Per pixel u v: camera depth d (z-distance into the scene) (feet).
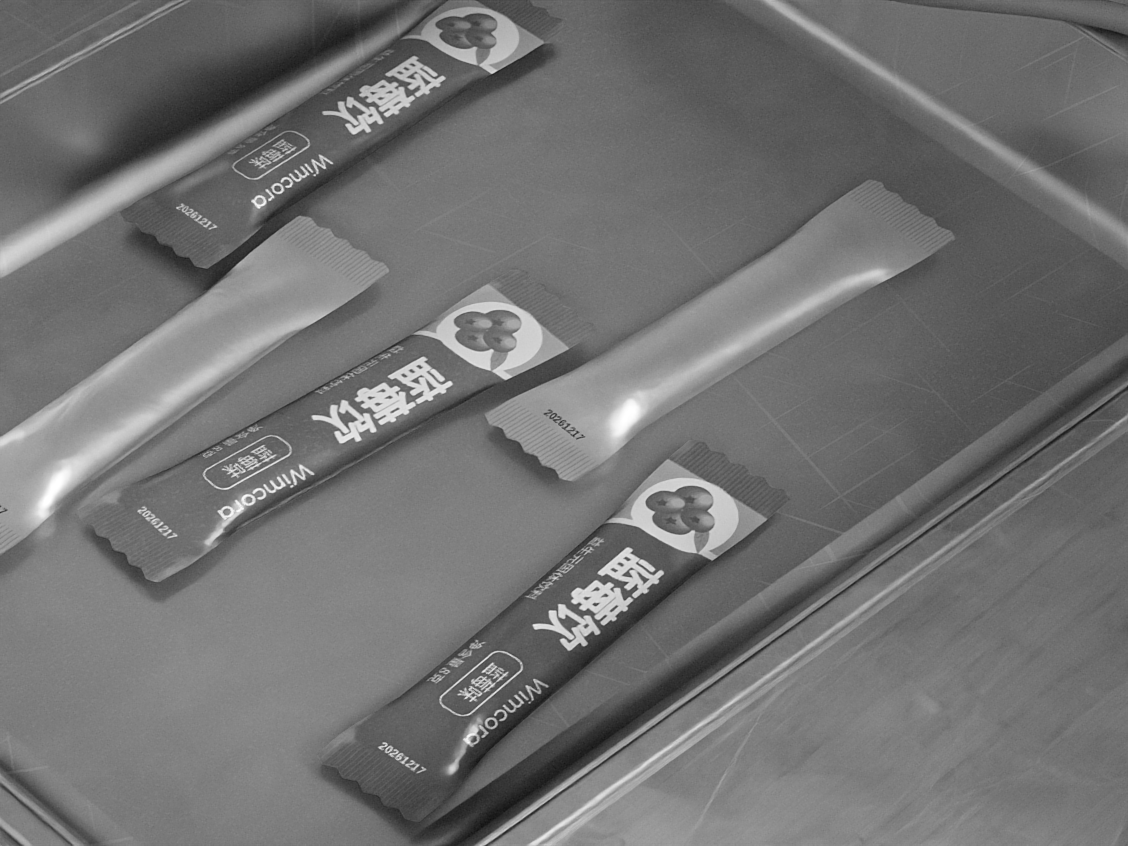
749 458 1.586
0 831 1.315
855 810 1.492
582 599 1.498
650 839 1.477
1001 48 1.644
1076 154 1.660
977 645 1.547
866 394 1.613
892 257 1.642
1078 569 1.576
